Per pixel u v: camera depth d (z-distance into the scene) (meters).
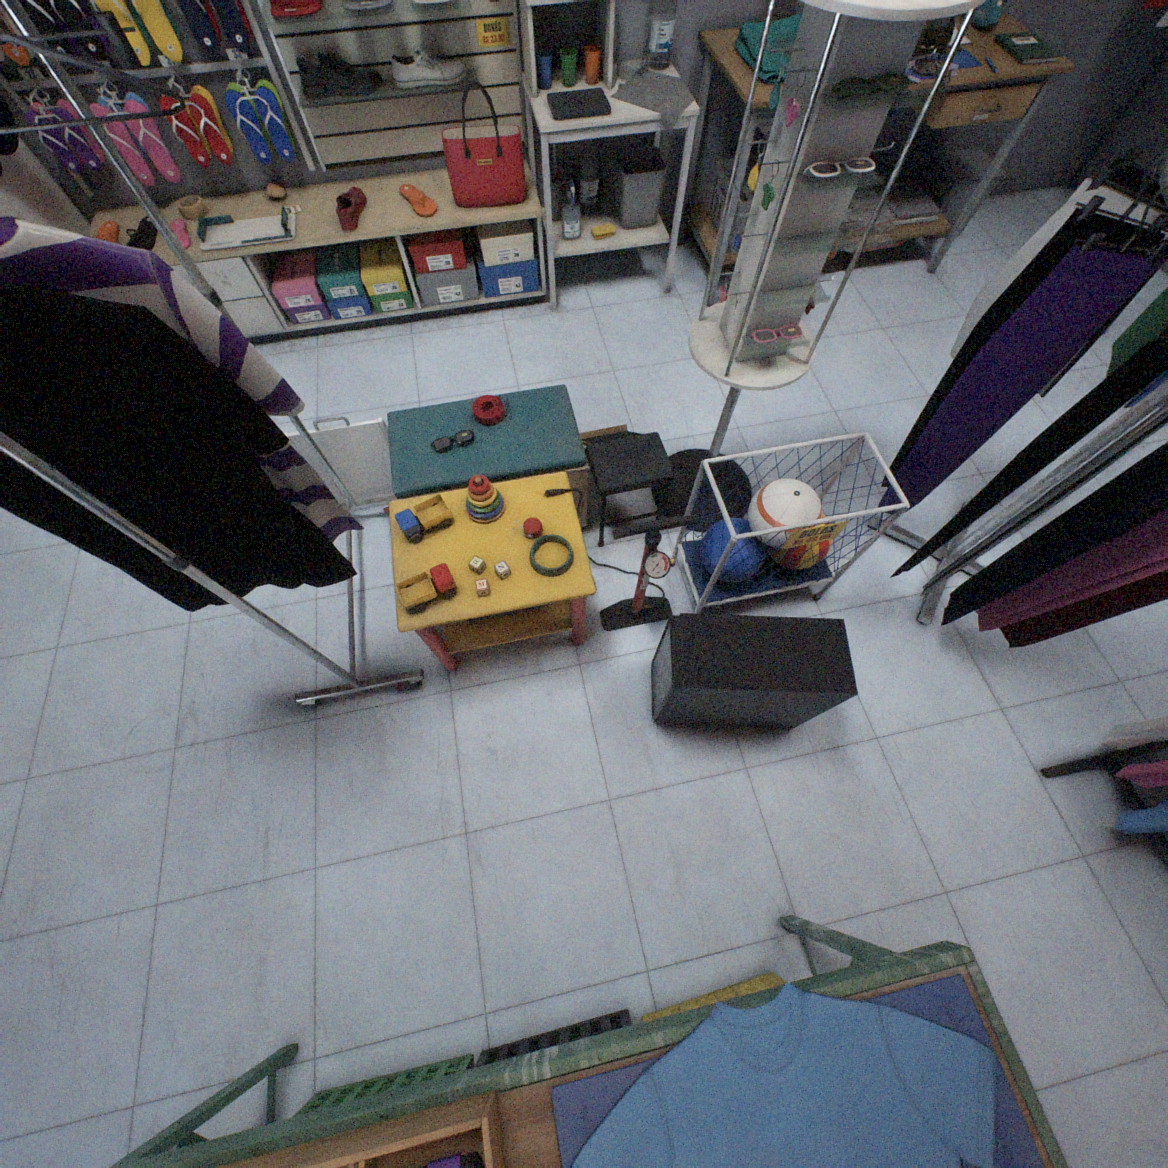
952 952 0.868
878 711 1.755
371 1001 1.422
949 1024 0.824
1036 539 1.401
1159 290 2.670
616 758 1.693
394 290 2.414
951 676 1.806
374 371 2.440
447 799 1.641
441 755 1.698
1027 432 2.272
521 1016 1.407
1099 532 1.163
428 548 1.478
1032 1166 0.754
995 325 1.320
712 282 2.511
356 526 1.286
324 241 2.145
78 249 0.647
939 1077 0.793
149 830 1.606
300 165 2.245
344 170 2.293
